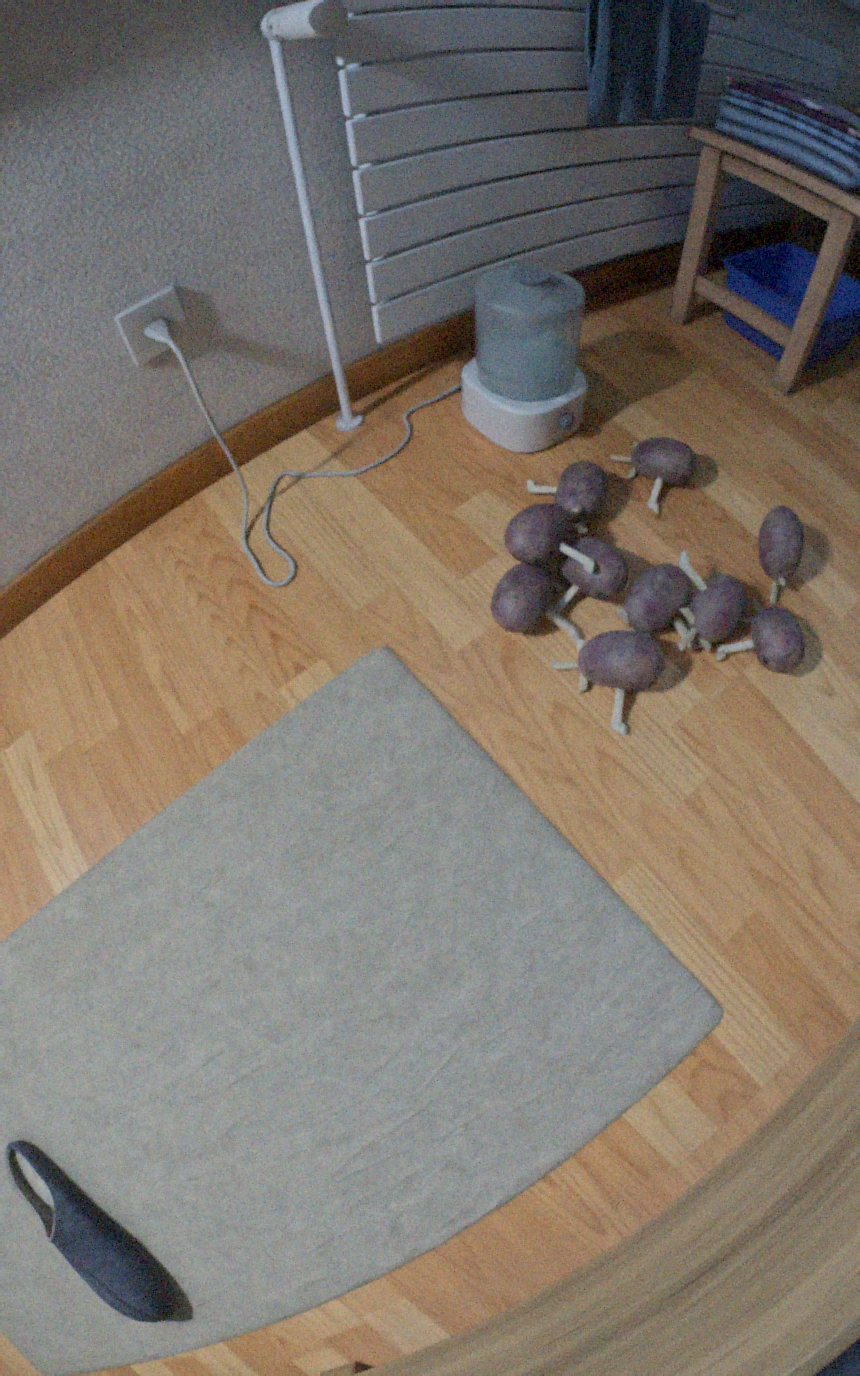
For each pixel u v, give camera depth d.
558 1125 0.510
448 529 0.831
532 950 0.595
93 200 0.447
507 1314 0.353
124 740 0.723
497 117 0.568
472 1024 0.565
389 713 0.716
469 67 0.479
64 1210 0.413
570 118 0.614
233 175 0.528
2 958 0.595
